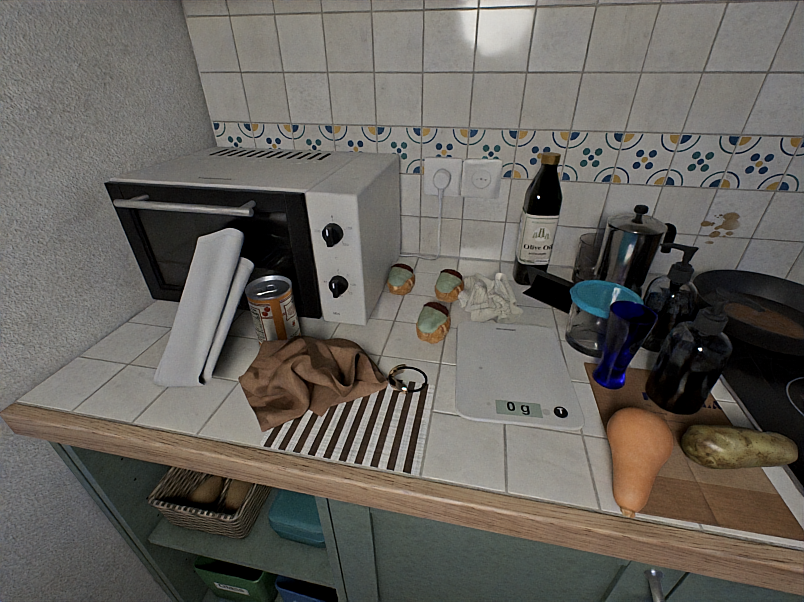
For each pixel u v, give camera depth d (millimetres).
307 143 863
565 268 889
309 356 532
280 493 770
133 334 679
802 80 639
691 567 392
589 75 694
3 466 550
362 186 583
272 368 558
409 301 769
